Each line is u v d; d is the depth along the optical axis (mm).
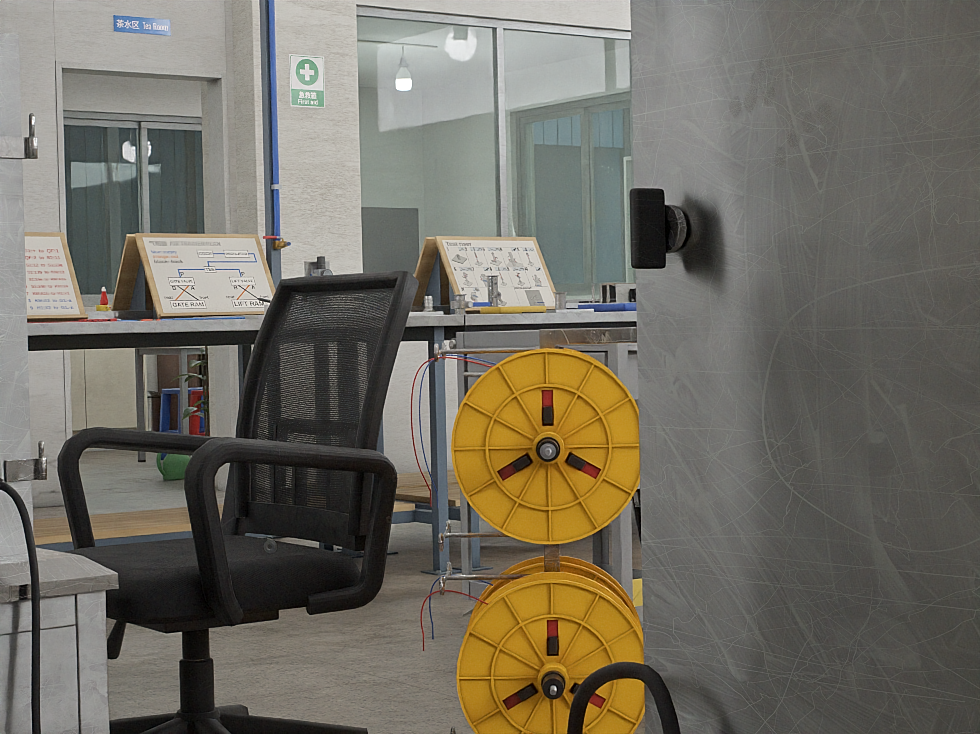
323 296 3533
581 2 10560
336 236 9395
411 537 7163
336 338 3439
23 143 2535
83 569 2483
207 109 9533
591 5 10602
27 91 8666
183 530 5719
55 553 2537
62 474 3393
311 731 3300
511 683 2866
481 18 10220
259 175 9138
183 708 3256
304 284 3558
